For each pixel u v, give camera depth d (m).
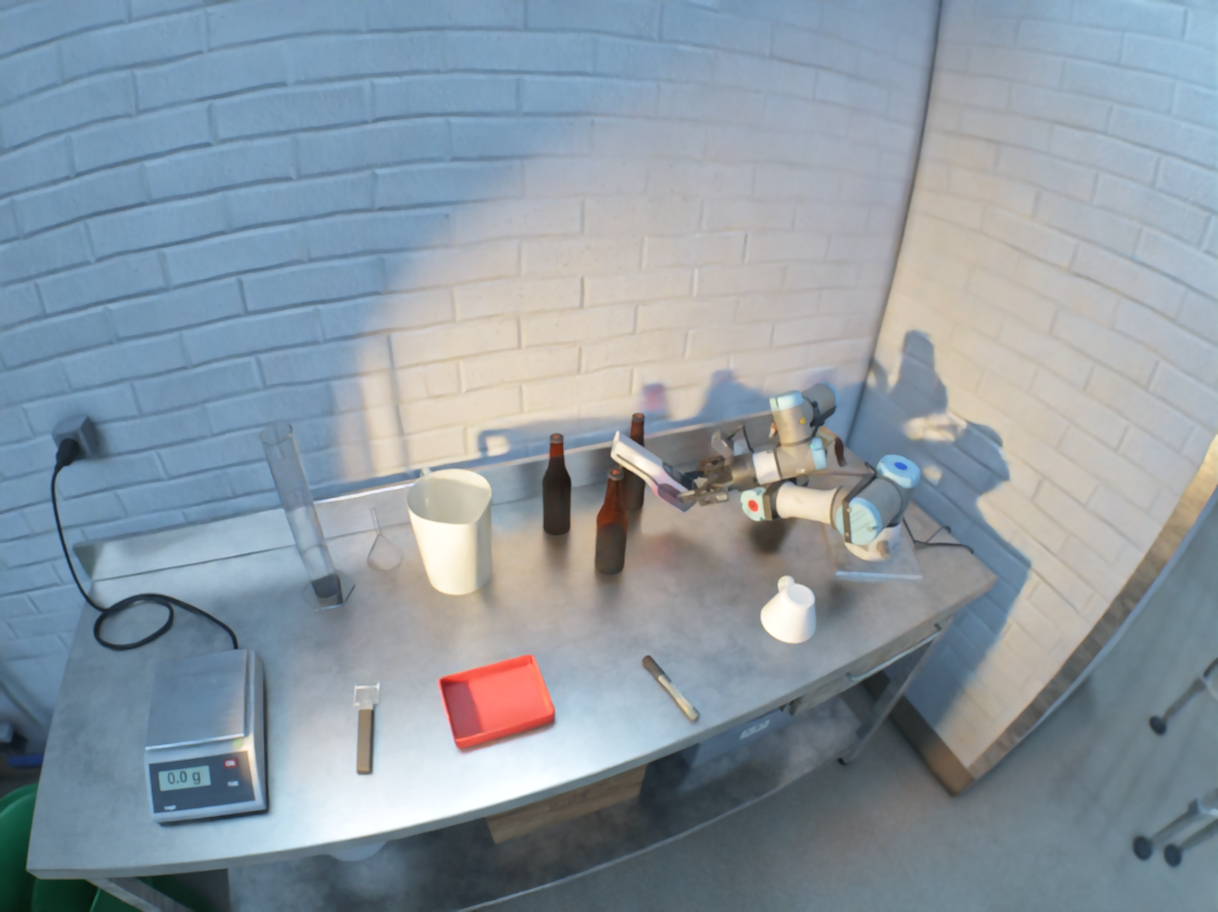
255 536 1.048
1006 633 1.255
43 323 0.729
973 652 1.364
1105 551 0.978
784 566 1.122
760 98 1.056
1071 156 0.893
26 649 0.990
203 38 0.639
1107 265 0.885
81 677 0.740
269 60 0.704
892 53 1.096
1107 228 0.864
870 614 1.011
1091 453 0.996
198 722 0.668
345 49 0.745
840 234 1.324
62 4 0.496
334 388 1.045
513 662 0.885
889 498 0.996
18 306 0.691
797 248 1.297
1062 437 1.063
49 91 0.557
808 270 1.345
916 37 1.091
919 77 1.156
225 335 0.903
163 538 0.960
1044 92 0.899
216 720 0.677
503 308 1.102
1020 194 1.039
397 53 0.781
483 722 0.806
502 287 1.078
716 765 1.432
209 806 0.597
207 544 1.010
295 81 0.740
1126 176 0.791
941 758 1.482
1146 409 0.859
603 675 0.897
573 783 0.745
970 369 1.284
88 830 0.527
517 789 0.720
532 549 1.140
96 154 0.649
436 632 0.950
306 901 1.015
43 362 0.759
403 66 0.796
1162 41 0.615
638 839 1.249
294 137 0.787
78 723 0.666
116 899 0.660
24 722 1.078
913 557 1.128
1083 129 0.846
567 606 1.020
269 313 0.920
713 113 1.041
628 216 1.098
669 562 1.125
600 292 1.166
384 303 1.002
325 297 0.950
